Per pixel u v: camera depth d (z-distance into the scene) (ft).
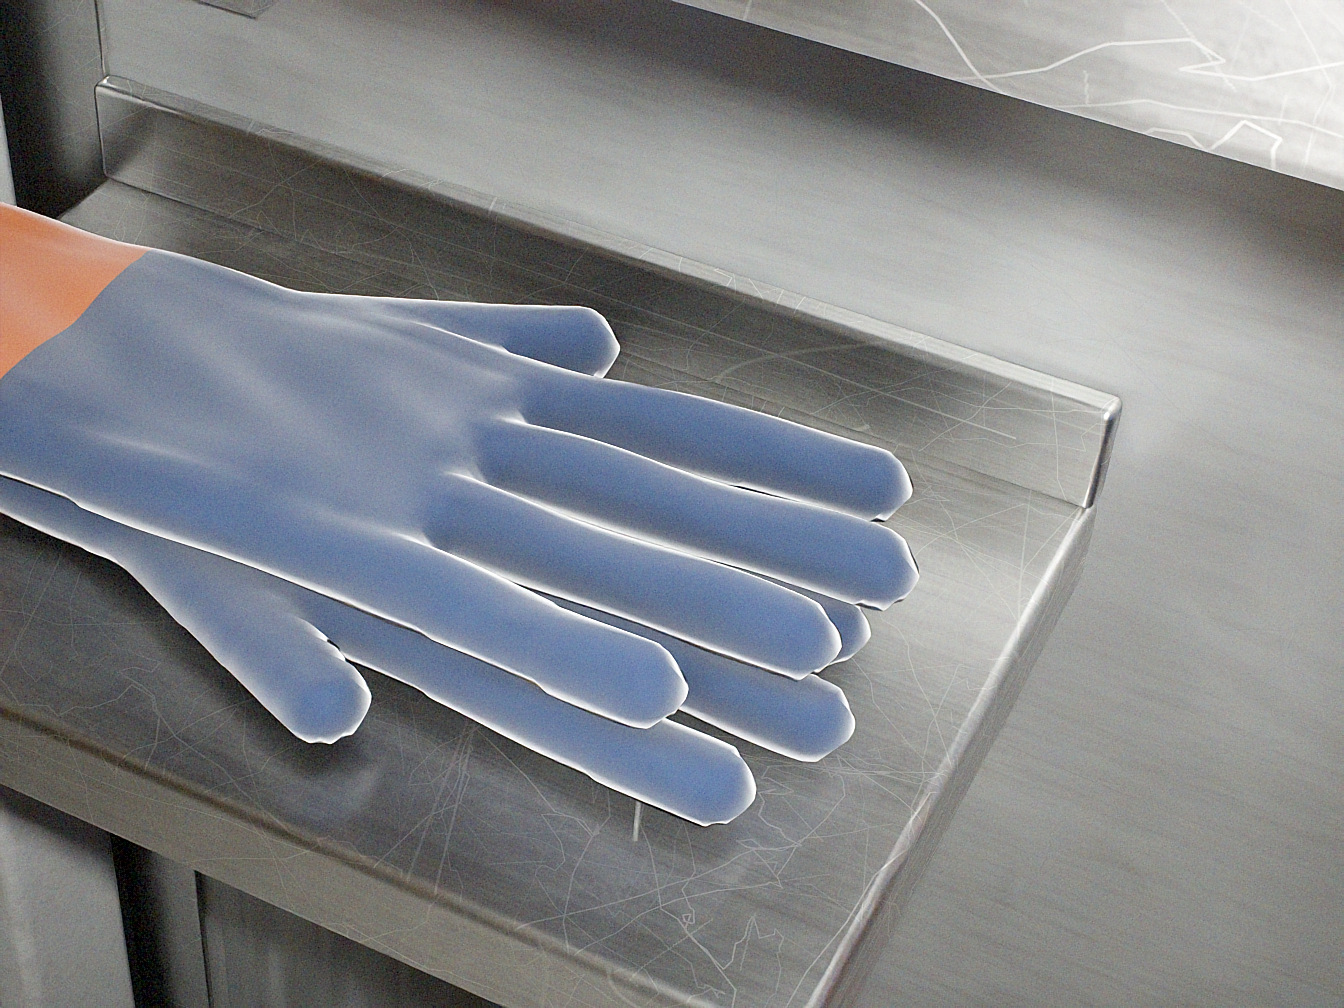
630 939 1.654
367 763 1.773
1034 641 1.992
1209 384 1.979
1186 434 2.020
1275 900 2.293
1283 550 2.044
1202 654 2.154
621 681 1.686
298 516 1.792
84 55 2.345
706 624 1.757
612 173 2.141
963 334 2.066
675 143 2.088
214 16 2.252
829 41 0.880
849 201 2.039
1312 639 2.086
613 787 1.734
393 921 1.718
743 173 2.073
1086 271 1.970
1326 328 1.897
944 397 2.067
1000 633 1.936
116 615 1.885
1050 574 2.002
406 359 1.951
